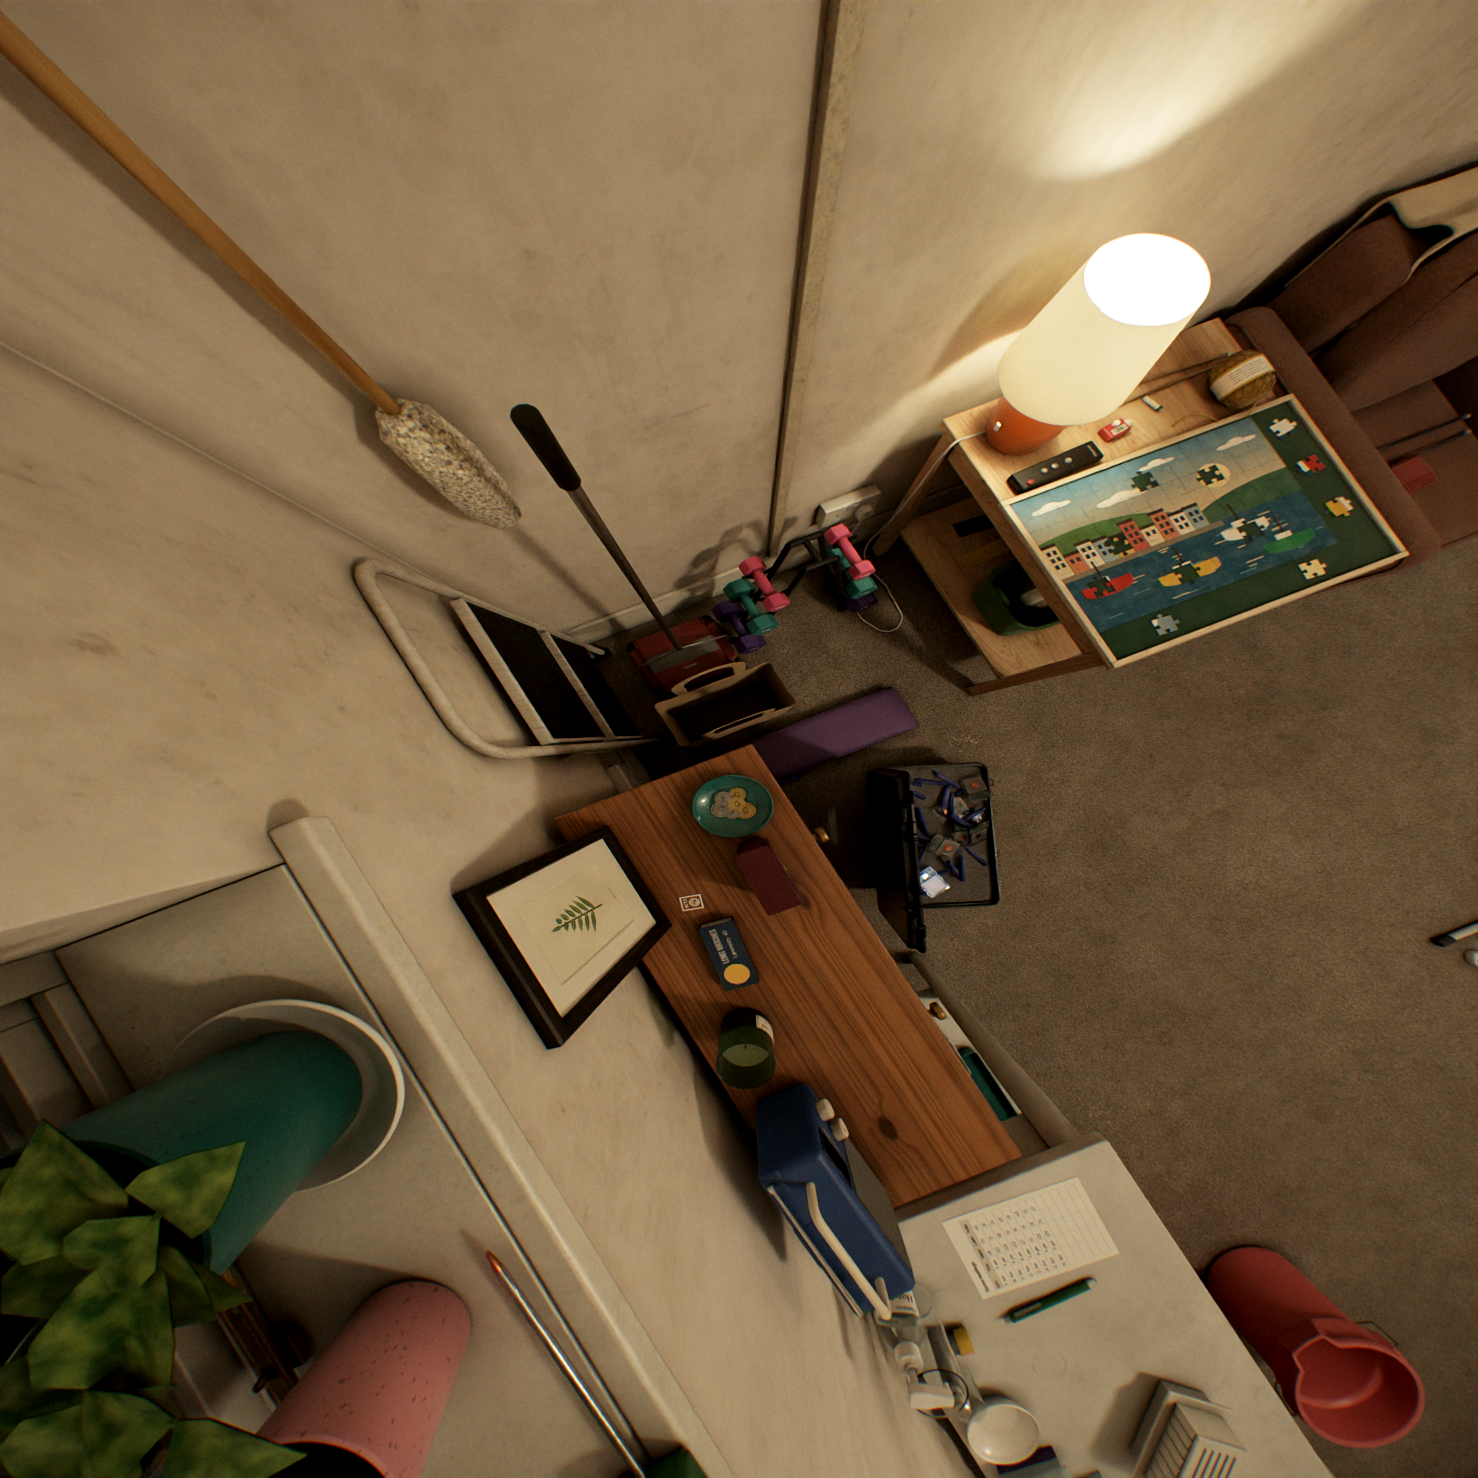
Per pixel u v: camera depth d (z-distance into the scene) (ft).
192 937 1.087
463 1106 1.072
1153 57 1.583
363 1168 1.066
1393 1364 4.028
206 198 1.125
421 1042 1.078
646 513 3.107
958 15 1.302
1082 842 4.913
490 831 1.909
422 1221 1.061
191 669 1.177
